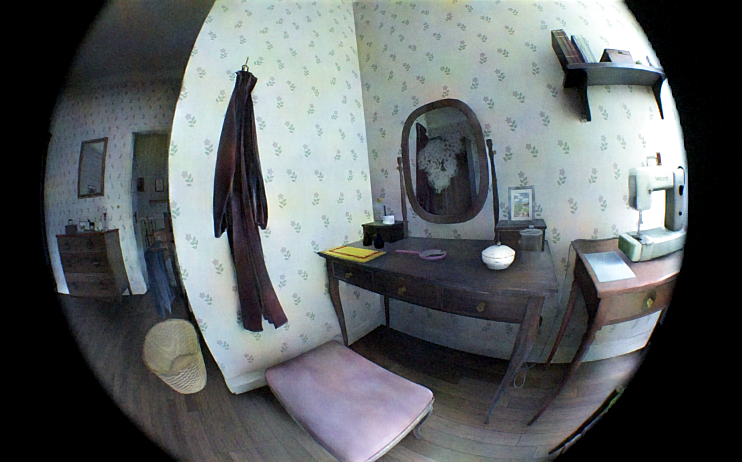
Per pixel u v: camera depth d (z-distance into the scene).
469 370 0.738
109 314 0.530
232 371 0.624
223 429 0.286
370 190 1.423
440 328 1.064
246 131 0.762
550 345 0.544
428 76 1.032
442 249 0.830
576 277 0.469
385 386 0.412
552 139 0.614
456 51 0.879
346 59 1.332
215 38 0.658
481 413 0.415
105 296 0.597
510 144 0.770
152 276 0.803
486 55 0.765
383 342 1.164
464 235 0.971
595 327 0.186
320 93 1.161
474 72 0.836
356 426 0.266
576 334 0.440
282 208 0.969
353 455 0.174
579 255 0.407
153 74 1.382
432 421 0.462
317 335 1.026
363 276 0.814
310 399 0.360
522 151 0.731
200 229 0.675
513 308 0.399
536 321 0.338
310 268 1.053
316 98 1.139
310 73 1.108
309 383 0.427
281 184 0.972
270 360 0.792
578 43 0.308
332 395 0.382
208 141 0.712
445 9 0.848
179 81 1.763
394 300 1.327
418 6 0.972
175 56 1.380
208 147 0.713
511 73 0.696
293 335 0.920
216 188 0.671
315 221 1.101
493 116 0.811
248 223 0.713
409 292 0.653
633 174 0.198
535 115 0.657
